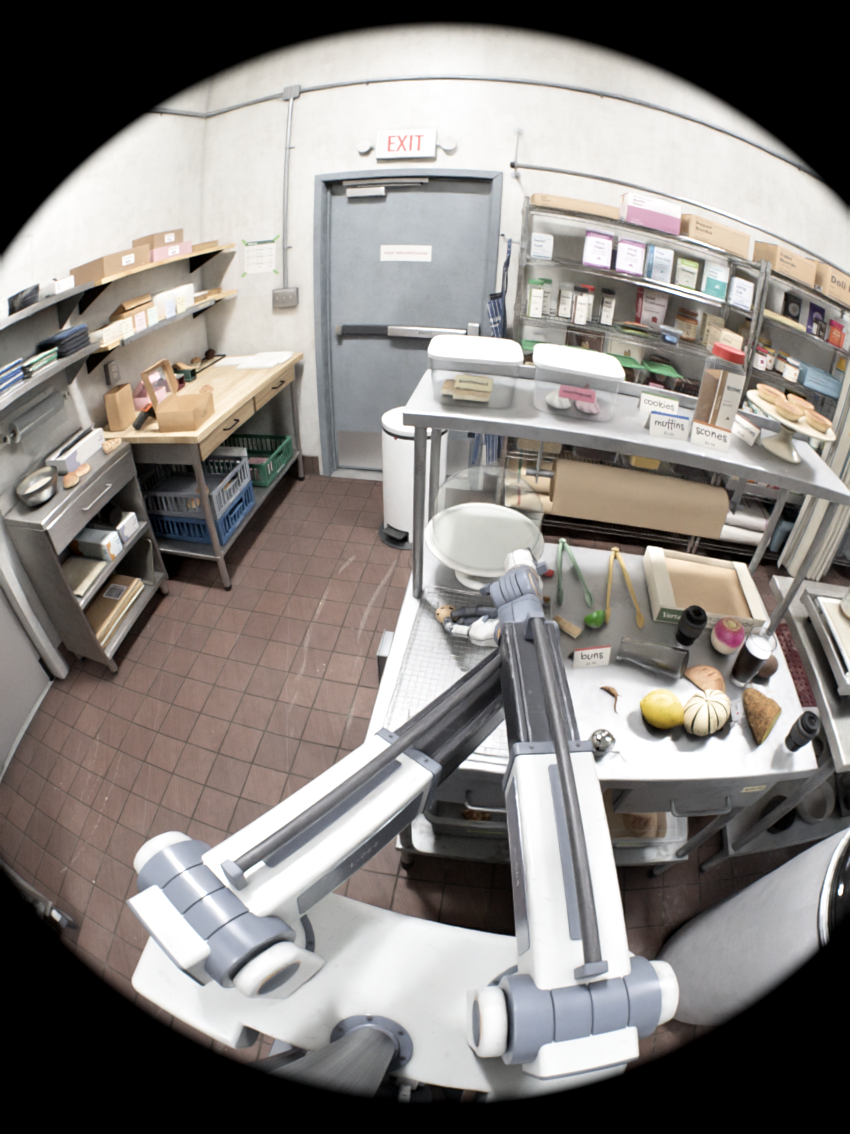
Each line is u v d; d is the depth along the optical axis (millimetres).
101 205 1365
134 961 933
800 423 793
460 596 1146
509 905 1333
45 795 1349
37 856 1112
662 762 832
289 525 2904
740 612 1113
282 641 2203
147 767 1599
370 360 2926
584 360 886
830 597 1084
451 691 644
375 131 1872
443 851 1283
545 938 312
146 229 1794
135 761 1607
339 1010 345
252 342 2800
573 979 275
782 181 1559
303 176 2074
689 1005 733
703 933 870
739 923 732
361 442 3302
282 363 2590
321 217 2249
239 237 2335
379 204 2268
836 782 1286
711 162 1655
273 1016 323
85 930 952
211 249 2110
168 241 1797
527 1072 222
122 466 1800
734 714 850
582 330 2403
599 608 1163
